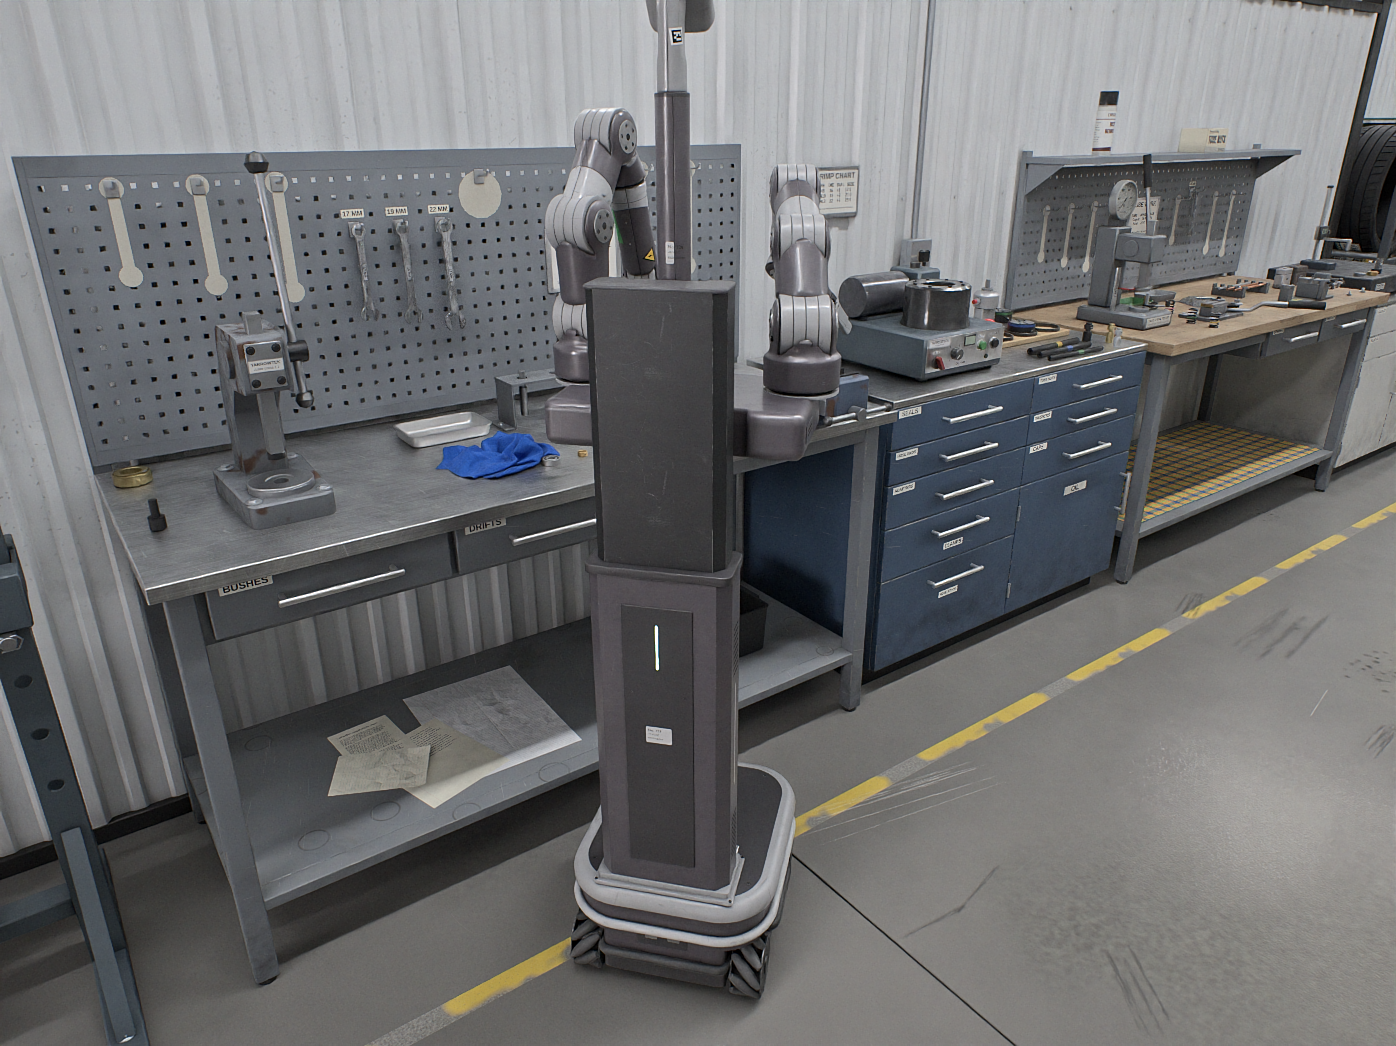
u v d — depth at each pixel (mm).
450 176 2242
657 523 1533
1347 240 4452
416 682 2563
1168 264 4188
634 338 1427
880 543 2683
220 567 1586
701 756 1665
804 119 2871
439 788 2154
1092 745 2633
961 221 3390
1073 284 3820
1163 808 2391
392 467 2045
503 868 2203
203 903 2106
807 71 2824
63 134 1829
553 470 2026
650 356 1432
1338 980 1913
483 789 2151
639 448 1491
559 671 2613
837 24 2836
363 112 2146
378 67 2130
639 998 1875
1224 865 2208
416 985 1905
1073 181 3621
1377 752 2602
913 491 2677
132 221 1901
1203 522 4095
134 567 1593
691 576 1535
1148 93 3807
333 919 2063
